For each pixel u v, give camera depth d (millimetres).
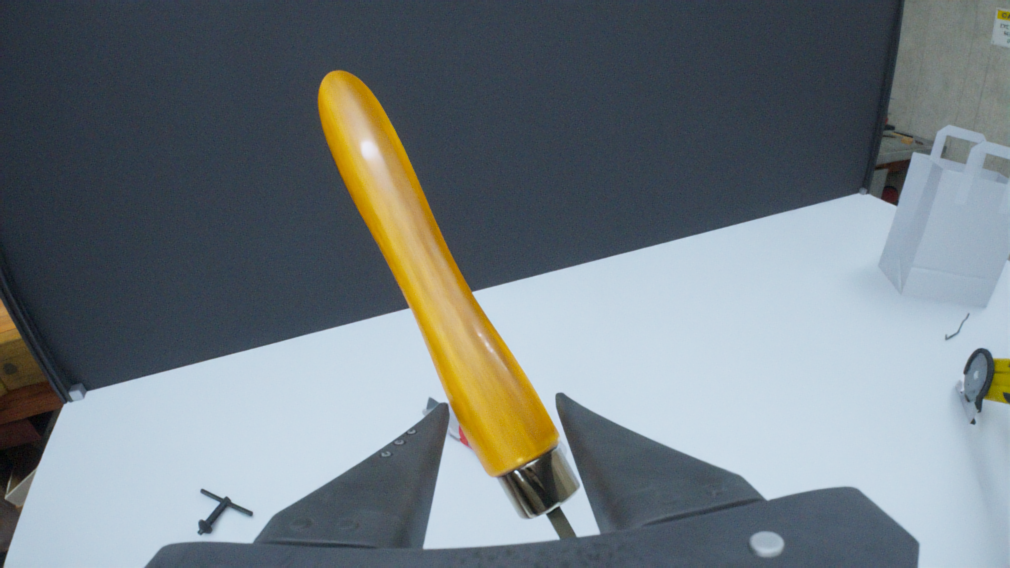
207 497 377
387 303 655
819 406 467
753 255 796
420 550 71
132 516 342
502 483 164
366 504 94
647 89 672
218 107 439
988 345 520
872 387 482
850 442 415
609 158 703
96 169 396
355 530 84
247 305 560
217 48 408
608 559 65
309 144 508
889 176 2071
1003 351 503
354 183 195
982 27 1336
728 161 822
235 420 472
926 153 1566
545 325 631
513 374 171
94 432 429
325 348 592
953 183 544
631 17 602
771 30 720
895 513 329
